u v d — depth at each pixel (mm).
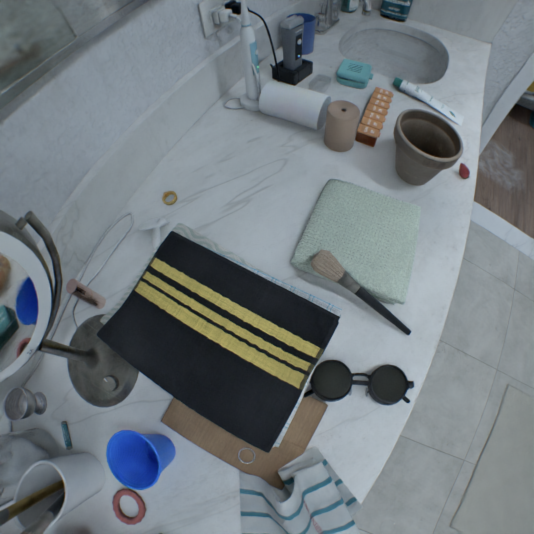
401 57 817
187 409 352
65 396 361
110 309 409
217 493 314
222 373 359
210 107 553
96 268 434
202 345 372
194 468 327
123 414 353
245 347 372
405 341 374
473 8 627
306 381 342
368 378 350
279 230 441
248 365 361
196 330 383
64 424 337
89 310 409
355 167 478
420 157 372
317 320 382
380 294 378
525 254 1322
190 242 431
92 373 353
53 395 361
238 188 471
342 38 676
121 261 436
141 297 404
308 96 457
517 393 1063
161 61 390
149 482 256
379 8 742
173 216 459
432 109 538
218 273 411
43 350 255
